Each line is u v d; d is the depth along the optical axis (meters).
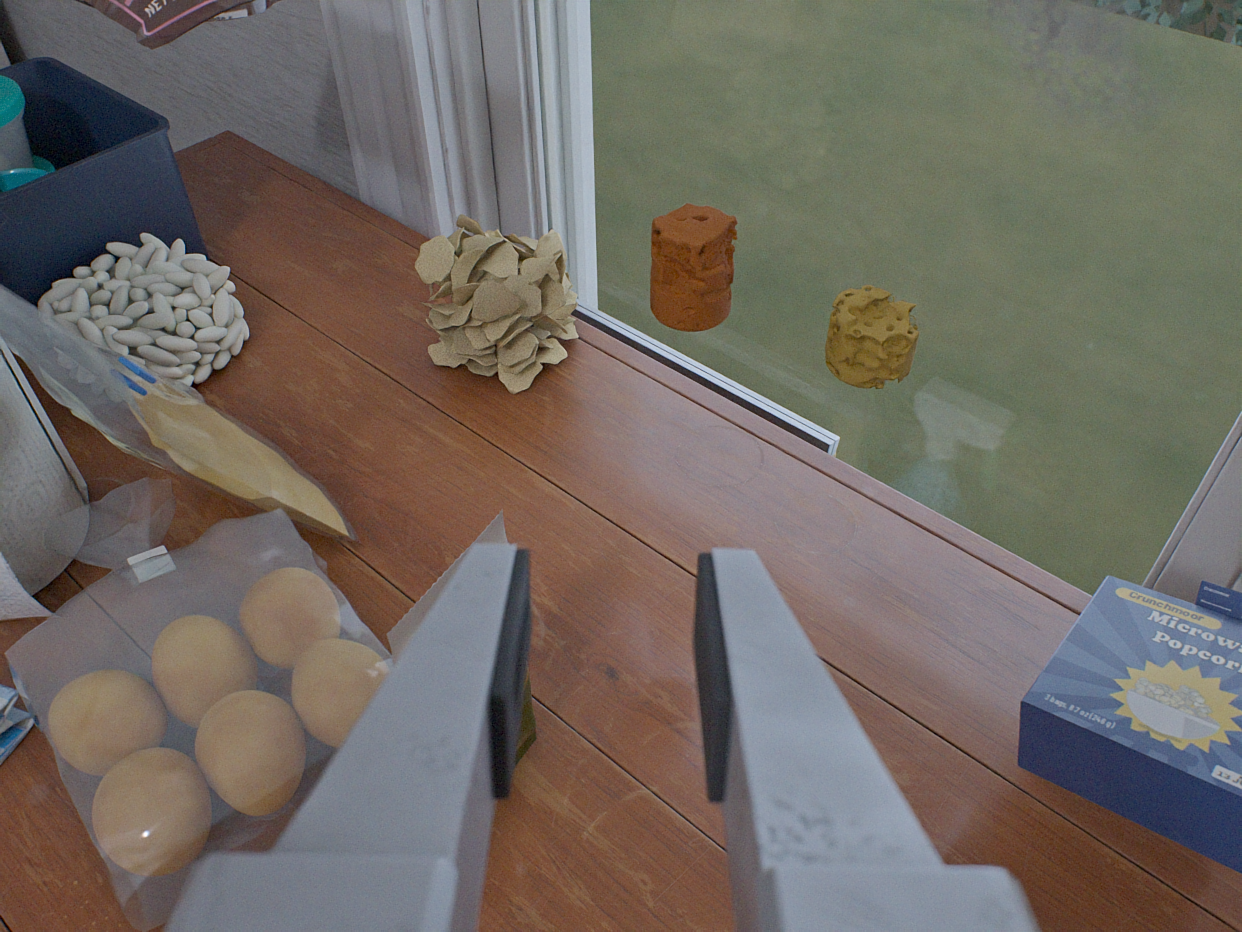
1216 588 0.512
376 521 0.697
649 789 0.558
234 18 0.546
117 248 0.814
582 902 0.514
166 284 0.779
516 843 0.536
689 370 0.942
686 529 0.689
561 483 0.720
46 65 0.907
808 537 0.683
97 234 0.813
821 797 0.101
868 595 0.649
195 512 0.703
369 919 0.083
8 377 0.605
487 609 0.130
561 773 0.564
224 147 1.066
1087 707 0.480
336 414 0.773
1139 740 0.461
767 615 0.130
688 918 0.508
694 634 0.149
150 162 0.820
